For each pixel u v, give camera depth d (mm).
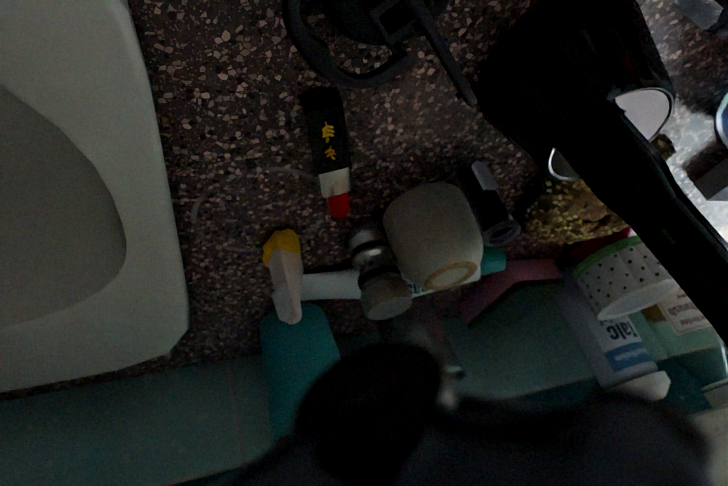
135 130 211
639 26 224
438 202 316
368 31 195
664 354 601
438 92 258
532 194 361
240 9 191
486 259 397
